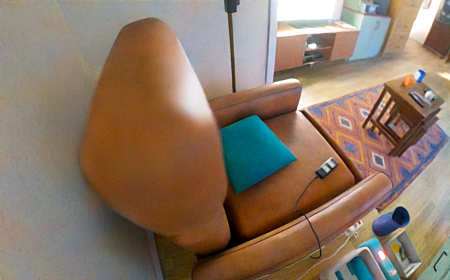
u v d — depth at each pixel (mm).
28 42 371
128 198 151
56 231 350
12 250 195
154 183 153
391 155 1222
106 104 164
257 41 1104
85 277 369
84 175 156
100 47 789
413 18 1896
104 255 511
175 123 159
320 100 1736
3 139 260
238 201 700
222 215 386
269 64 1301
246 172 685
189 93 202
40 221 309
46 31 469
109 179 144
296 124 933
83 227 472
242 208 680
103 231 574
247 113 936
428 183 1016
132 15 746
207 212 239
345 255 838
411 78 1004
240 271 428
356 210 496
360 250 751
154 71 197
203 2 826
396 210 797
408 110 992
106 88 184
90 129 149
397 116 1519
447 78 2074
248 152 728
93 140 144
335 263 800
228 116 904
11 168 268
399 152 1201
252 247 474
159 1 747
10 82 299
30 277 204
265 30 1061
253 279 438
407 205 955
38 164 368
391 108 1505
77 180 536
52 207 371
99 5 643
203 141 176
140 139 149
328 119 1555
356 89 1838
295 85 948
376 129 1433
